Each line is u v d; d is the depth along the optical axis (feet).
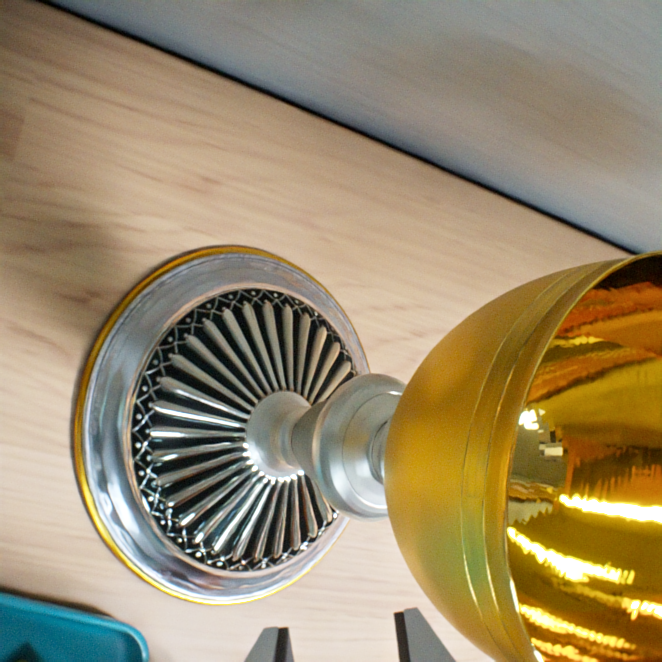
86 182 1.310
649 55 1.133
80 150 1.305
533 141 1.465
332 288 1.506
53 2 1.312
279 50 1.334
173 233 1.375
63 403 1.298
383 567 1.560
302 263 1.479
